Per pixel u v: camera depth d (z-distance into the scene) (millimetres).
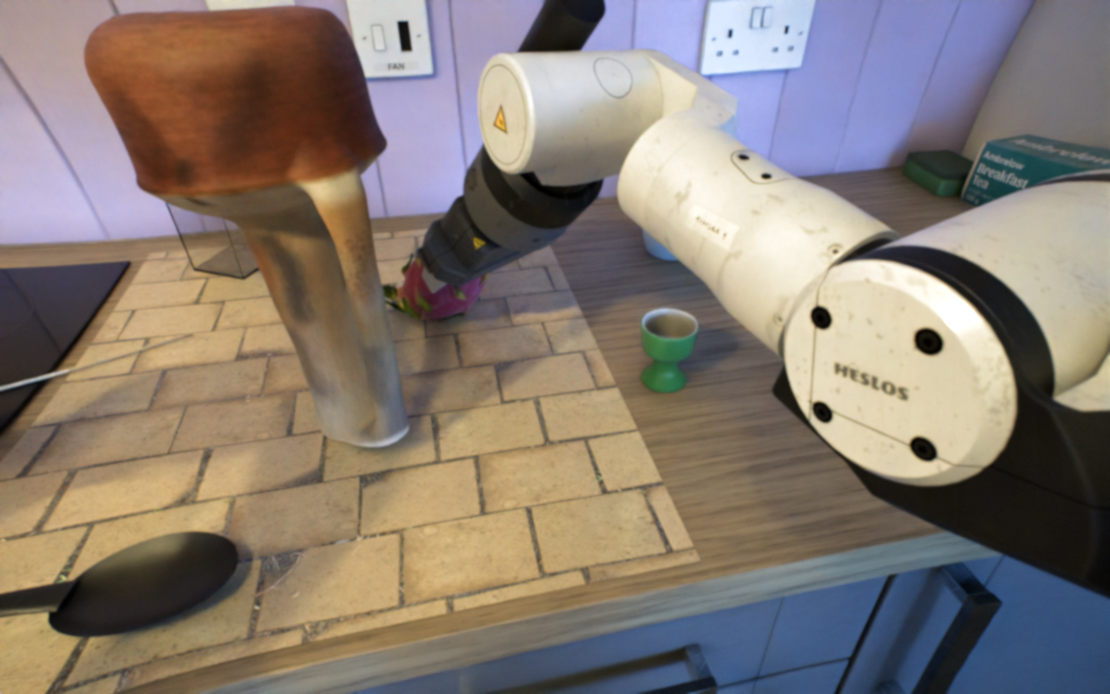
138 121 354
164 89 339
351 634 385
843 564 437
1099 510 177
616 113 381
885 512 456
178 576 412
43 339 632
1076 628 625
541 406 549
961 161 927
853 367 216
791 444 512
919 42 896
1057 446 177
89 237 807
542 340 630
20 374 588
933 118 969
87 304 684
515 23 770
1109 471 174
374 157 410
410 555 428
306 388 573
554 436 519
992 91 957
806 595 495
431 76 783
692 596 419
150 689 365
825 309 217
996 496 195
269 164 361
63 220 792
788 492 471
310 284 444
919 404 199
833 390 226
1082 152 799
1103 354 198
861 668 589
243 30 343
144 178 376
